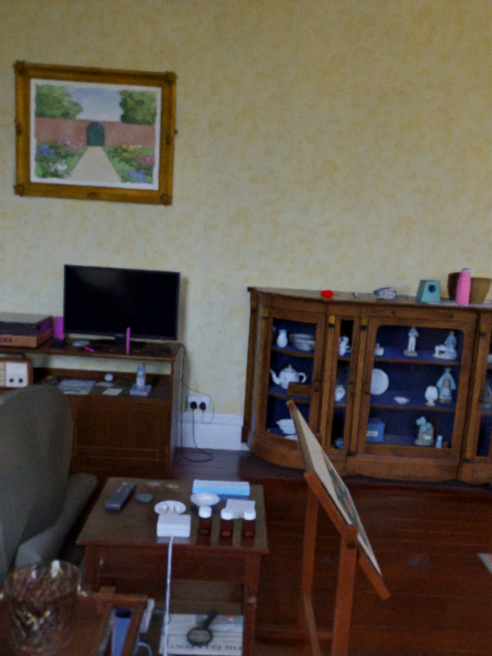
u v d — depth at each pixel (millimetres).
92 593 1368
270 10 3889
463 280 3744
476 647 2407
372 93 3975
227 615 2200
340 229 4109
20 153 3967
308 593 2335
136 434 3827
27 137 3968
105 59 3925
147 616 2097
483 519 3494
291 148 4023
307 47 3926
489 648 2407
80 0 3869
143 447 3841
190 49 3921
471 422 3788
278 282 4161
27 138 3969
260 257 4133
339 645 1632
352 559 1594
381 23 3909
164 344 4121
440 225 4113
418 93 3978
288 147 4022
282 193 4068
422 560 3015
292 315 3778
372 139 4020
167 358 3732
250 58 3933
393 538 3212
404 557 3032
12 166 4022
